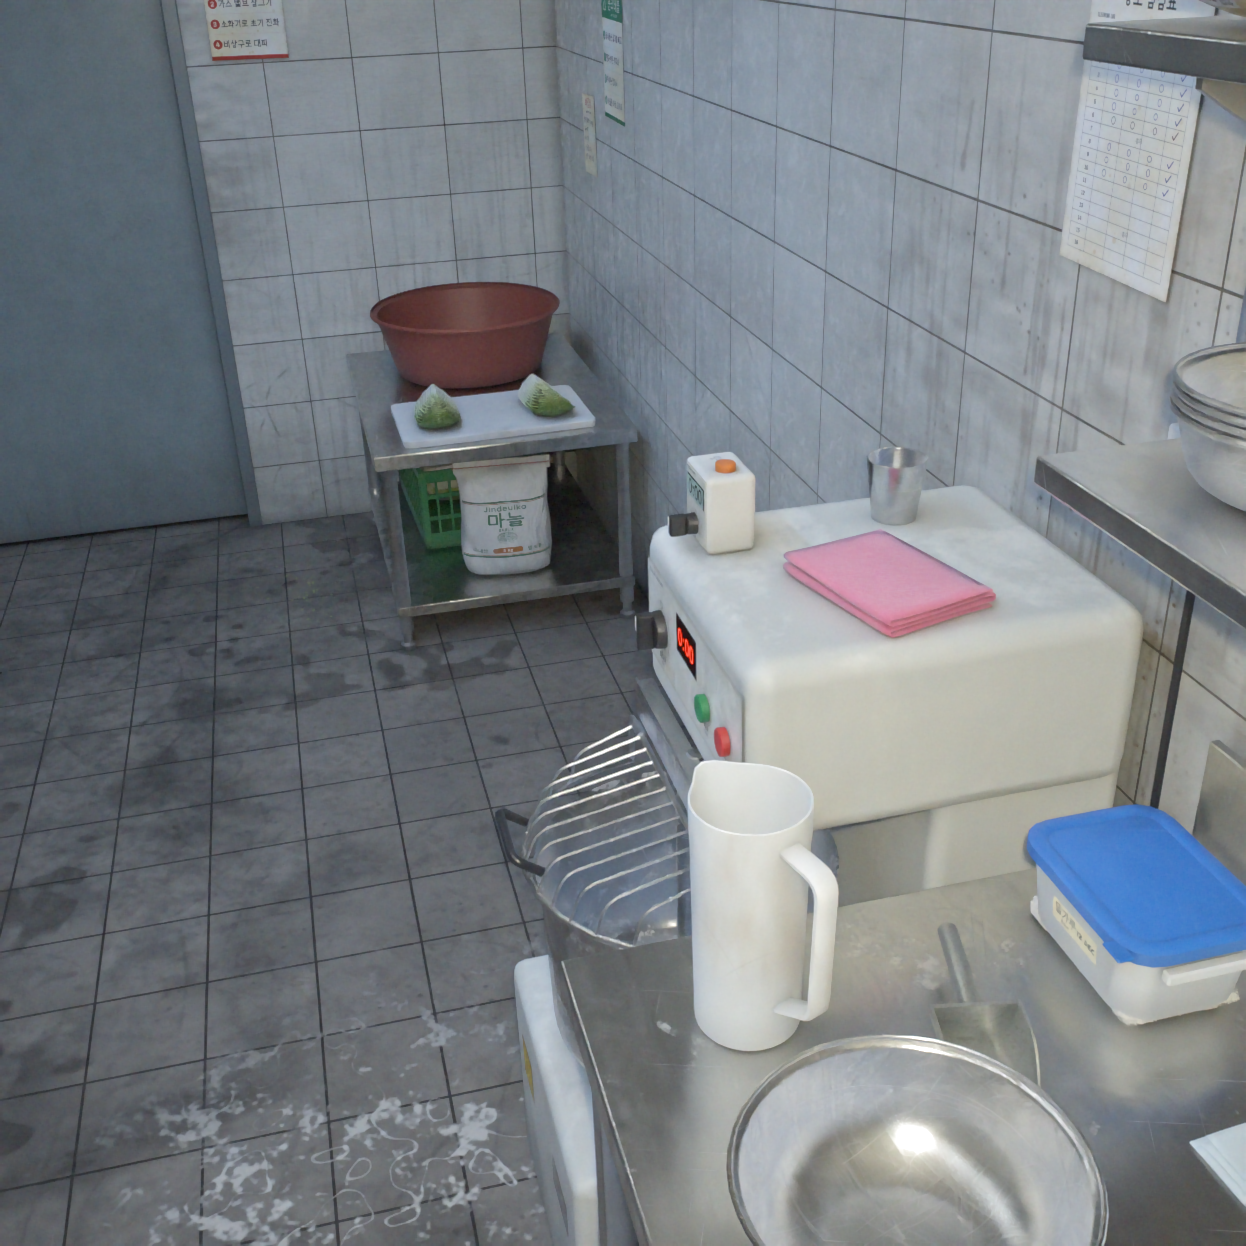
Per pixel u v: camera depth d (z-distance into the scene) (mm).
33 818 3020
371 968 2552
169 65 3877
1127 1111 1121
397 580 3565
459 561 3849
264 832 2946
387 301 4045
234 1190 2112
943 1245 1012
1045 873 1263
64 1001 2499
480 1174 2125
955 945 1242
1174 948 1147
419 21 3911
